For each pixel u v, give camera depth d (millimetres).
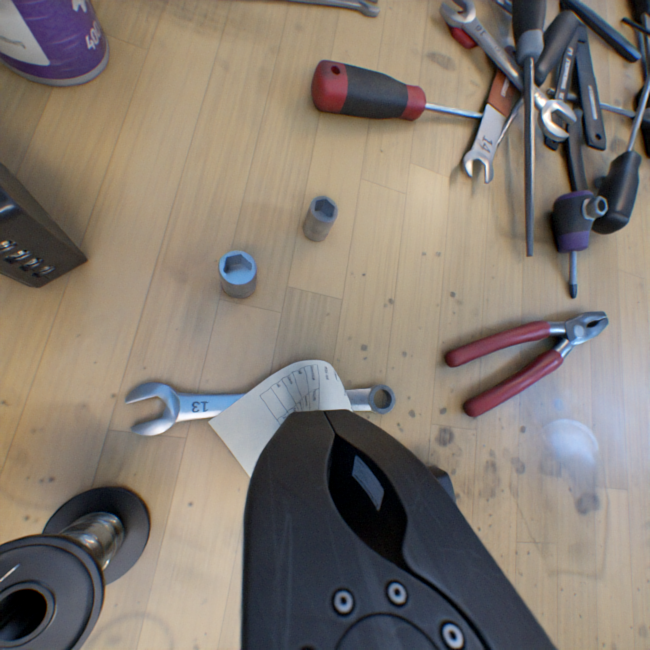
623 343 304
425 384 234
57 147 188
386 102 240
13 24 159
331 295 223
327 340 217
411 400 229
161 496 175
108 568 160
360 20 272
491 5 328
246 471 188
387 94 236
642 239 339
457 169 278
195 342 192
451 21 293
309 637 59
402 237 249
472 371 248
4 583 108
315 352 213
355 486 118
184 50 221
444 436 232
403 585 69
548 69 303
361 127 255
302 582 67
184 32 223
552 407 266
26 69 181
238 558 181
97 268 183
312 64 250
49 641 109
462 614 66
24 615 116
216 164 214
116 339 180
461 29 299
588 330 274
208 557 176
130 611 163
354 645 58
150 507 172
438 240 259
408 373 231
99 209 189
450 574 72
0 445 158
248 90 230
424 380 234
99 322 179
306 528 79
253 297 207
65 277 178
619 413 287
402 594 67
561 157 322
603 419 280
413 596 67
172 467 178
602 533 260
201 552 176
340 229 234
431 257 254
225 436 187
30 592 123
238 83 229
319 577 68
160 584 168
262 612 61
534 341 272
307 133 239
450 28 301
